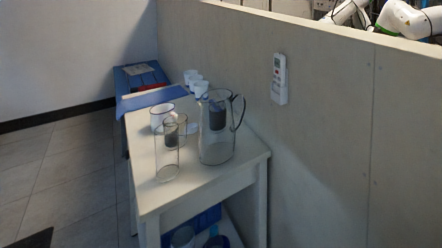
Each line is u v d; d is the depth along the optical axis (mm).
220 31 1189
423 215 436
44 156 1798
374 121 510
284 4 3801
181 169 747
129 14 2539
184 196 663
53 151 1851
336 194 605
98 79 2415
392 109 477
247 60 968
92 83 2388
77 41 2296
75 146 1910
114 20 2463
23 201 1434
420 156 437
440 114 408
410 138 450
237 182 809
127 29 2537
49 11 2164
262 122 889
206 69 1380
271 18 812
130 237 1247
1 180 1579
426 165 429
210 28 1303
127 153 896
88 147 1902
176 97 1193
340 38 577
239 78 1034
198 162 777
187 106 1119
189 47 1653
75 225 1301
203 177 718
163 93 1230
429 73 419
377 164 508
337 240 608
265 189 848
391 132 480
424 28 848
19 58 2069
